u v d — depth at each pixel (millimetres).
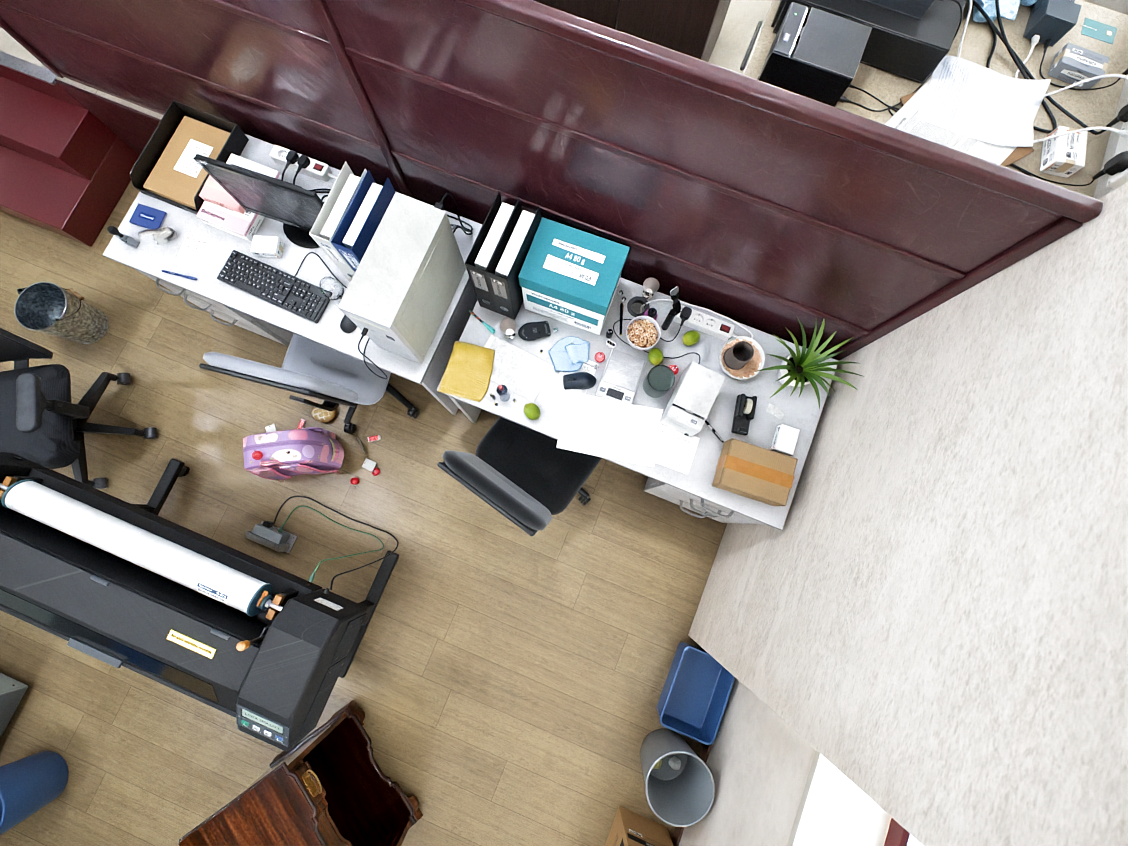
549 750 2466
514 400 1980
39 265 2854
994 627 948
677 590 2585
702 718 2487
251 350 2779
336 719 2337
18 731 2474
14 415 2230
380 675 2518
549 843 2403
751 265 1732
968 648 983
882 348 1773
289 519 2636
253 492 2658
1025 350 1139
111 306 2817
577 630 2554
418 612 2565
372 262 1642
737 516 2147
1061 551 882
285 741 1622
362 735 2363
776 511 1917
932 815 921
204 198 2028
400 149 1900
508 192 1889
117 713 2487
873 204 1298
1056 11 1309
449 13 1254
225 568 1731
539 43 1235
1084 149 1272
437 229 1663
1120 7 1666
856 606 1361
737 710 2302
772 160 1291
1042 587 889
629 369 1970
